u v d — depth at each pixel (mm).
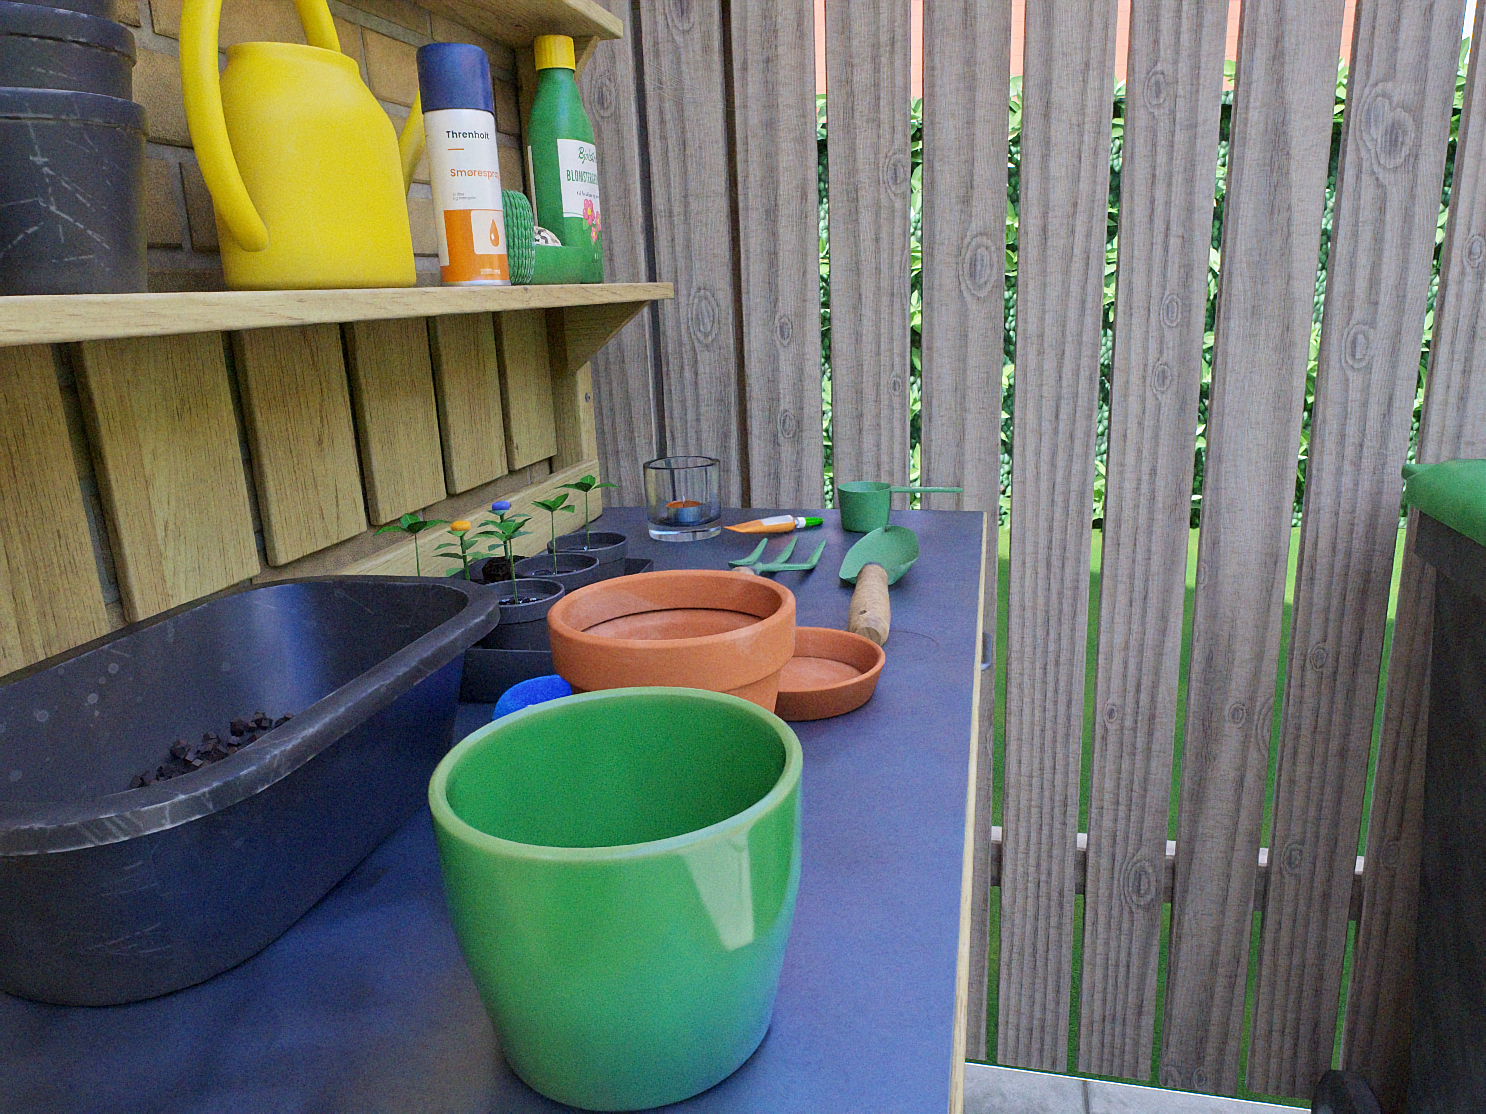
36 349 564
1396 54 1034
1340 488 1149
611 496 1353
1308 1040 1327
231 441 709
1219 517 1186
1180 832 1295
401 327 908
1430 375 1105
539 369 1184
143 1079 365
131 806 351
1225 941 1318
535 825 410
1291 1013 1323
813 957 415
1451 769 987
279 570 781
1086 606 1248
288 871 436
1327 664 1201
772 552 1043
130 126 470
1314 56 1050
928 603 859
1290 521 1170
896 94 1148
